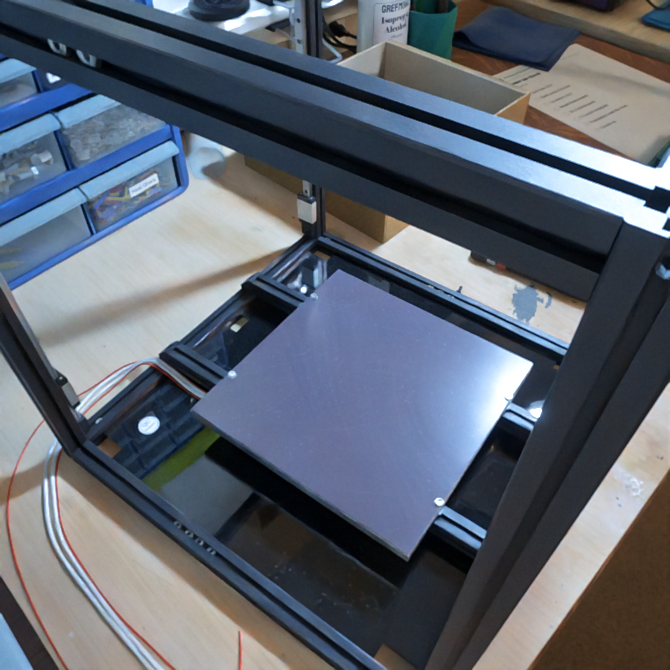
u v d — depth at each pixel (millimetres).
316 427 417
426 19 799
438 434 413
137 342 525
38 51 132
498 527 141
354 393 436
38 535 410
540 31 975
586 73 889
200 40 113
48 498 428
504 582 156
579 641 1061
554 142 88
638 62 917
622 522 416
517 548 150
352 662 348
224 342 514
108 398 486
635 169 83
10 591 385
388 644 357
